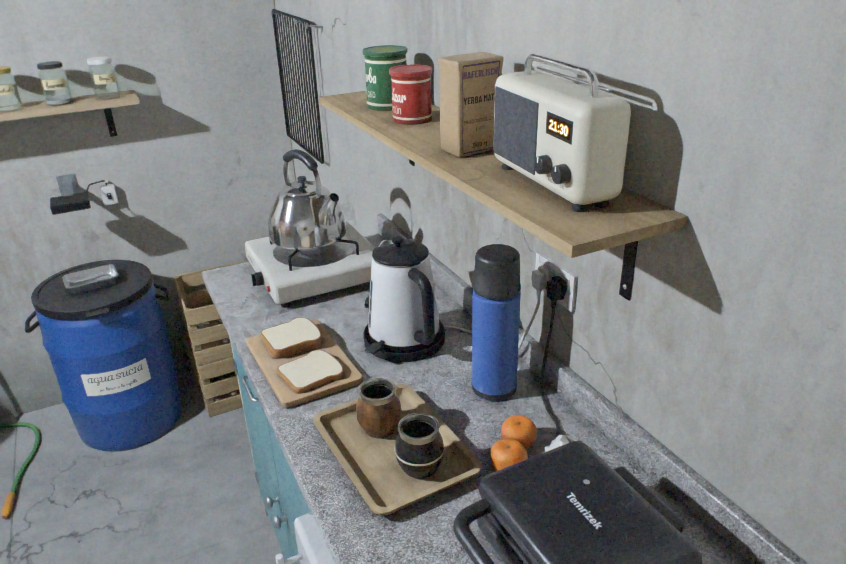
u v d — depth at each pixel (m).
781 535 0.933
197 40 2.457
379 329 1.440
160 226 2.674
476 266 1.212
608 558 0.850
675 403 1.063
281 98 2.678
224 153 2.668
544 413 1.281
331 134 2.286
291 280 1.627
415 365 1.431
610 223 0.933
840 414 0.808
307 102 2.448
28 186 2.409
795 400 0.860
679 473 1.063
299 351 1.454
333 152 2.312
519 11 1.189
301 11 2.268
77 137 2.414
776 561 0.925
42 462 2.486
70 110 2.219
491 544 0.987
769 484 0.931
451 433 1.205
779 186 0.810
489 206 1.040
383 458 1.177
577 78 1.002
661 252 1.013
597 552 0.859
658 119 0.957
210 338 2.554
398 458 1.117
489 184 1.083
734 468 0.983
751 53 0.802
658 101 0.949
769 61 0.784
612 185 0.953
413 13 1.549
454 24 1.398
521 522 0.908
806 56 0.743
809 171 0.771
